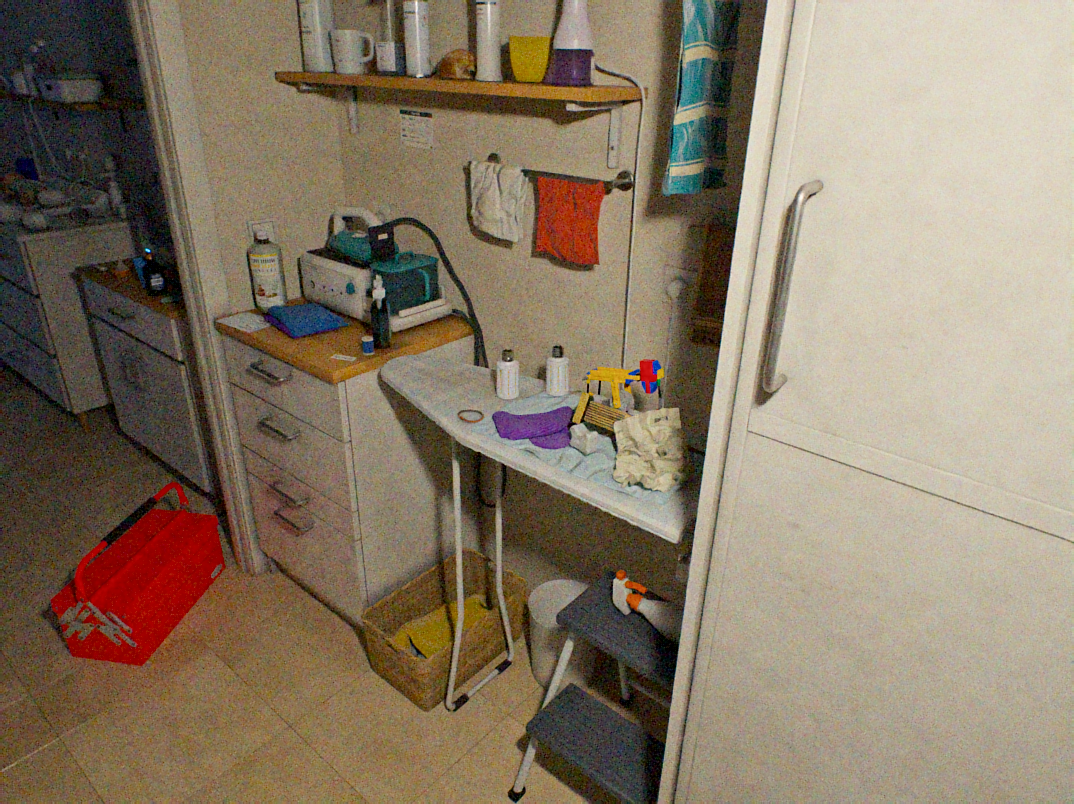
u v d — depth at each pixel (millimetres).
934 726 869
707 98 1235
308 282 2091
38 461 3035
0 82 3871
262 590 2342
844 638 911
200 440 2523
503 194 1706
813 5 704
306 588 2344
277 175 2053
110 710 1908
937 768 884
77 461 3041
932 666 846
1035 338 675
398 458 1945
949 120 664
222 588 2347
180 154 1825
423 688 1874
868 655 896
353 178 2185
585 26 1401
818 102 731
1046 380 680
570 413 1492
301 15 1887
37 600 2278
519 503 2166
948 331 721
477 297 1998
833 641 923
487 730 1876
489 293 1962
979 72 638
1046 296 659
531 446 1385
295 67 2000
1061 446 689
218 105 1873
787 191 780
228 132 1913
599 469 1318
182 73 1773
